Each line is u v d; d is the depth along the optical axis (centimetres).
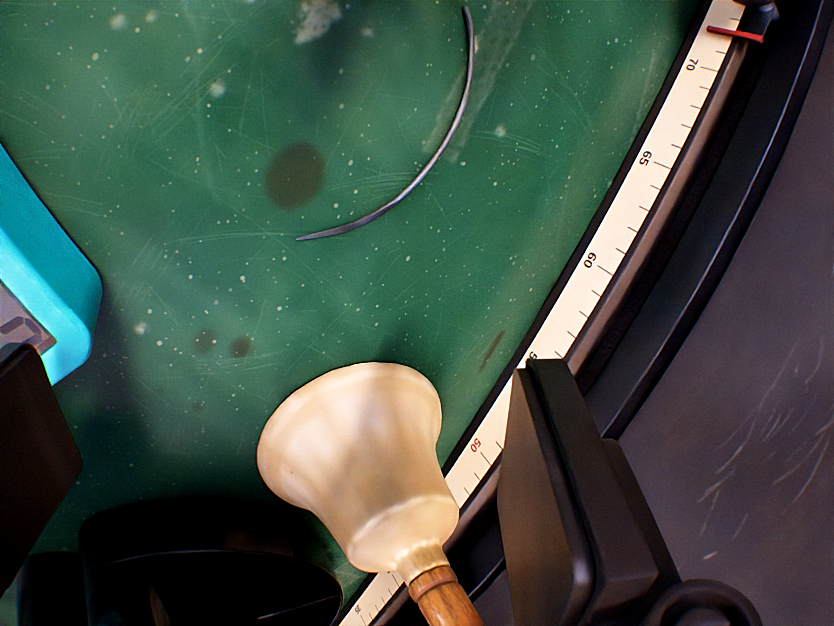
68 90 8.6
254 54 10.7
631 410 17.5
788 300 13.8
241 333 14.7
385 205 14.7
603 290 18.7
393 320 17.5
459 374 20.7
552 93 15.7
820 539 10.8
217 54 10.2
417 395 18.6
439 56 13.1
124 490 15.1
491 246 17.9
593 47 15.4
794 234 13.9
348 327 16.6
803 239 13.6
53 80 8.2
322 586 21.3
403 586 23.8
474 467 21.9
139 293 12.3
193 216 12.1
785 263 14.1
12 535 5.3
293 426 16.5
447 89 13.9
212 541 15.5
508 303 19.9
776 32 13.6
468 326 19.5
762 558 12.3
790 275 13.9
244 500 18.4
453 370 20.4
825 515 11.0
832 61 12.6
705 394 15.7
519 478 6.3
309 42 11.2
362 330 17.0
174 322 13.3
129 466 14.8
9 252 7.2
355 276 15.8
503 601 19.2
